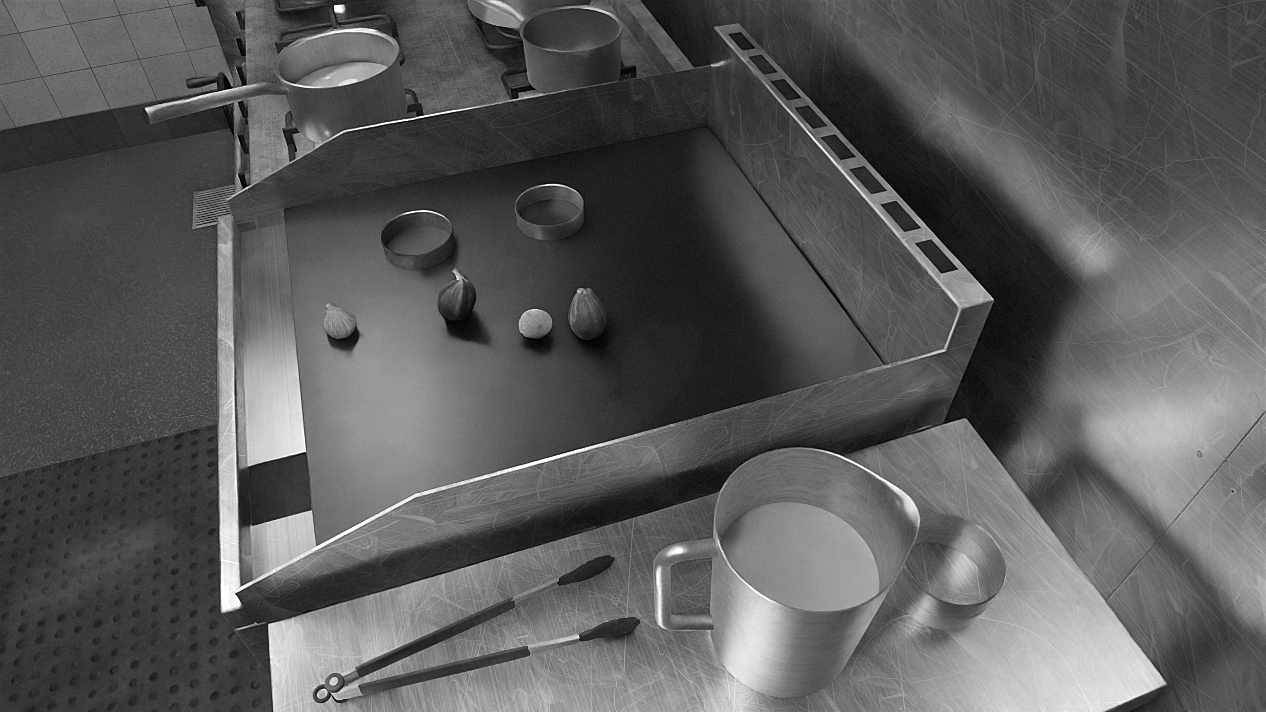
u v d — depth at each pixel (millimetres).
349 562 775
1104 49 701
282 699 716
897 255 901
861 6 1029
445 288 1004
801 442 889
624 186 1219
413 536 779
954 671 733
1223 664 730
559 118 1236
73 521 1861
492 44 1561
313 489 864
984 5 825
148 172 2801
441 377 969
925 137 972
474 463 887
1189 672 771
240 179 1371
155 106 1095
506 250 1122
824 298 1058
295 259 1111
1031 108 800
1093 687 721
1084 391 823
